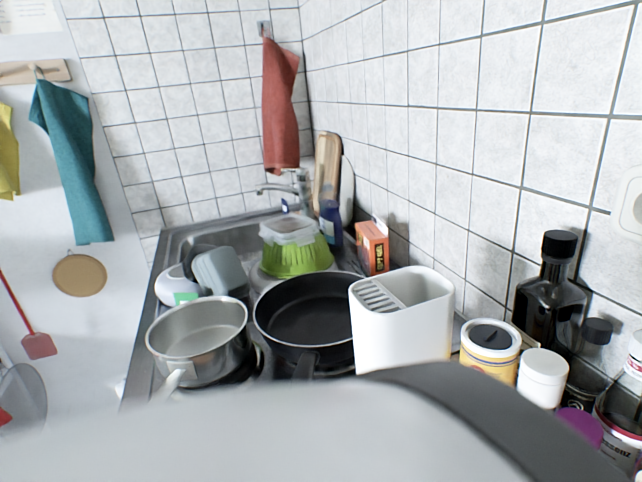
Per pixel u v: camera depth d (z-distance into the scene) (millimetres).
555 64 420
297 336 664
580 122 406
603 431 371
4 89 1063
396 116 779
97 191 1168
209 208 1373
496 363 412
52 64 1064
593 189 410
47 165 1161
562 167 439
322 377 596
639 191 356
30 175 1157
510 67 478
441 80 614
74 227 1184
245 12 1183
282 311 742
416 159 743
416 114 707
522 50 456
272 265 883
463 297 691
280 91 1237
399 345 418
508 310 582
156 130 1224
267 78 1238
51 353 1380
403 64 712
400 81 735
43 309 1314
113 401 1534
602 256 416
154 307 842
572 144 421
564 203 446
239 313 674
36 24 1035
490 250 590
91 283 1323
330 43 1035
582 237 435
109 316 1399
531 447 53
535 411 63
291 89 1303
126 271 1359
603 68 373
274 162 1320
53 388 1432
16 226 1195
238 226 1319
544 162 461
